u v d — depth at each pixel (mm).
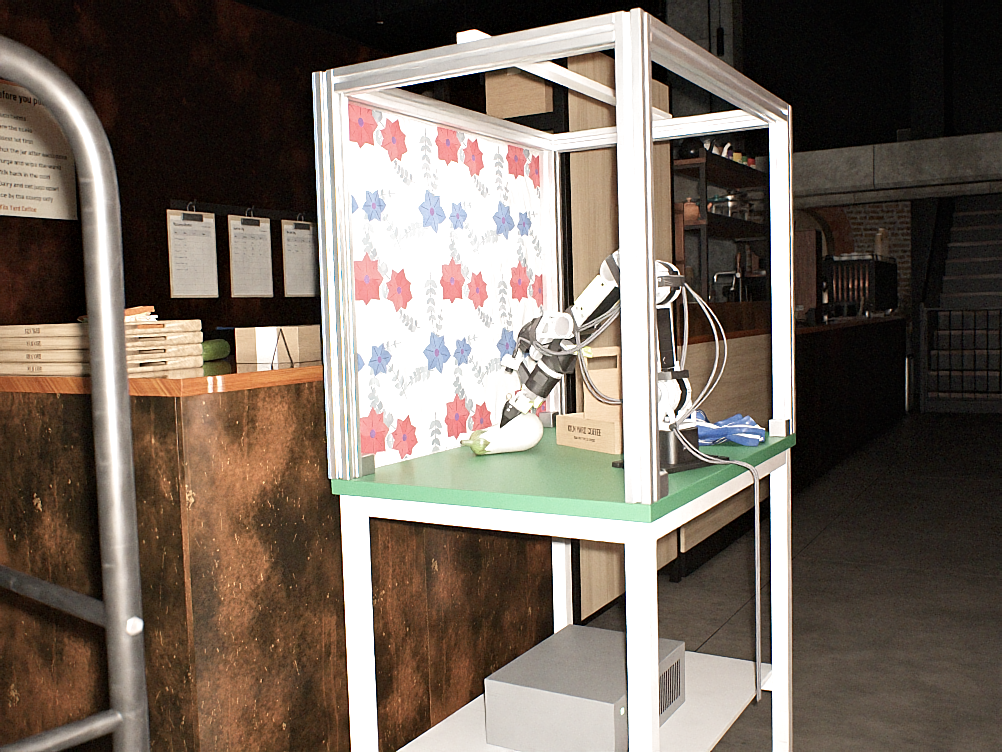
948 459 6223
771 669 2155
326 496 1933
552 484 1597
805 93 12261
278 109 4064
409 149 1910
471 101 5362
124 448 805
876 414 7338
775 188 2078
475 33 1501
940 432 7473
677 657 1953
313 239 4208
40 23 3120
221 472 1693
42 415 1813
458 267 2064
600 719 1700
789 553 2132
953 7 10904
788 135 2061
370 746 1744
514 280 2268
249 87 3920
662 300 1732
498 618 2515
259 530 1774
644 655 1439
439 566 2279
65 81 761
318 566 1913
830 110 12298
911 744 2265
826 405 5838
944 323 9627
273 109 4039
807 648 2921
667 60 1521
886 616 3190
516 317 2277
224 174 3809
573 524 1485
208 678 1670
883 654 2849
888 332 7792
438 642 2277
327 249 1684
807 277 6344
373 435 1819
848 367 6404
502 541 2530
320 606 1919
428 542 2239
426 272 1963
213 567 1679
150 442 1662
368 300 1804
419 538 2208
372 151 1810
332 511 1948
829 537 4281
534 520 1520
